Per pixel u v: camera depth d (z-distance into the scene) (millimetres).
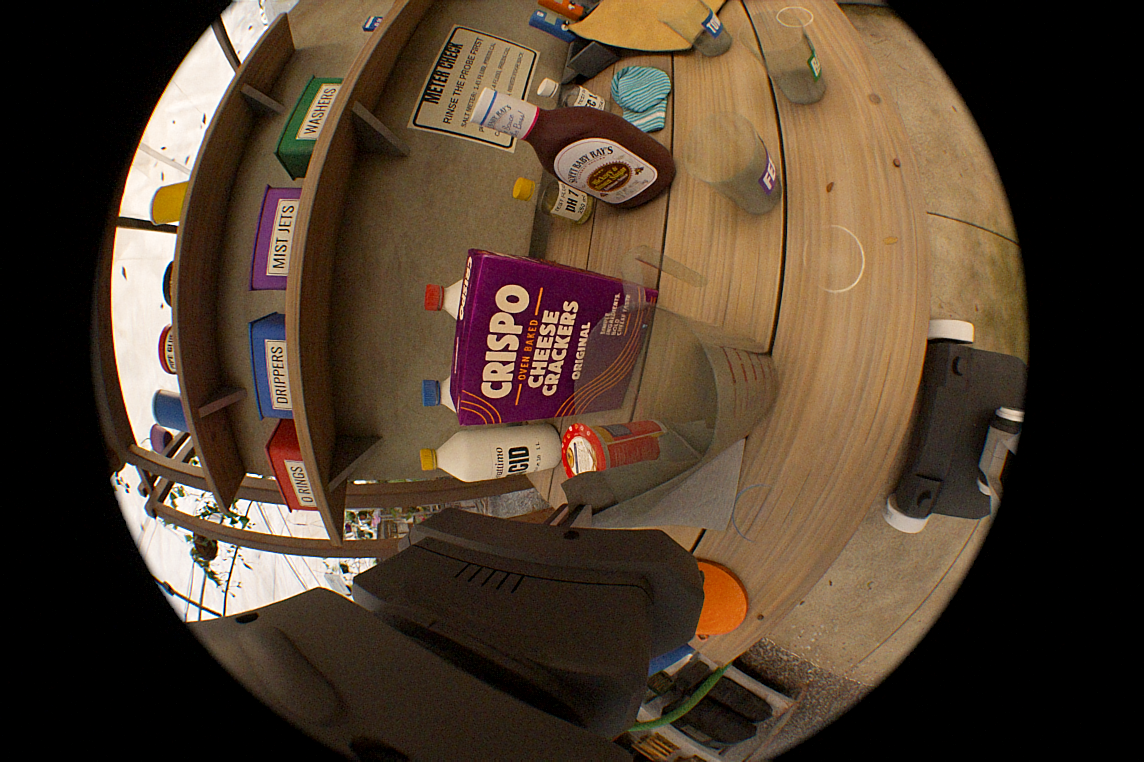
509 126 227
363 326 408
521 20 376
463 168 435
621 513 165
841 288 154
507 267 222
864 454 124
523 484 752
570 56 403
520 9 361
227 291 249
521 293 237
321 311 311
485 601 52
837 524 127
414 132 370
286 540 453
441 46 327
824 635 316
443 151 408
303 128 187
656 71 283
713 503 222
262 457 315
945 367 224
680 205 298
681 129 284
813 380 175
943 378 228
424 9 239
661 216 323
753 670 472
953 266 222
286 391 252
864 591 291
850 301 147
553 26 318
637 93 316
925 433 264
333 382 392
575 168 282
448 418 521
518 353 257
